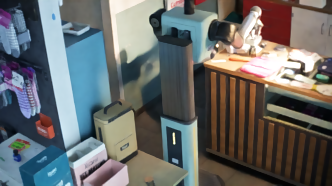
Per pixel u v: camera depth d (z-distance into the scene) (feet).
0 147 9.502
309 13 15.562
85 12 14.259
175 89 9.534
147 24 14.987
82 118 9.251
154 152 14.039
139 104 15.745
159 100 16.570
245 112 11.998
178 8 9.642
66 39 8.784
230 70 11.698
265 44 12.792
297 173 11.714
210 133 13.083
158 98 16.491
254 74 11.374
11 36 7.582
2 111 10.025
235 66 11.859
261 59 11.982
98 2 13.715
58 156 8.138
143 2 14.550
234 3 18.736
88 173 8.823
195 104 16.246
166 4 15.276
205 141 14.361
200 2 16.697
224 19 18.290
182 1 15.829
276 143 11.782
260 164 12.374
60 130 8.800
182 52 9.023
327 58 11.836
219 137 12.933
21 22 7.826
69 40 8.733
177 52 9.088
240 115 12.108
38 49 8.120
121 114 9.142
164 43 9.179
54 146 8.402
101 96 9.528
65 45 8.545
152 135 14.801
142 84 15.593
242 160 12.728
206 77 12.323
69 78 8.589
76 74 8.815
